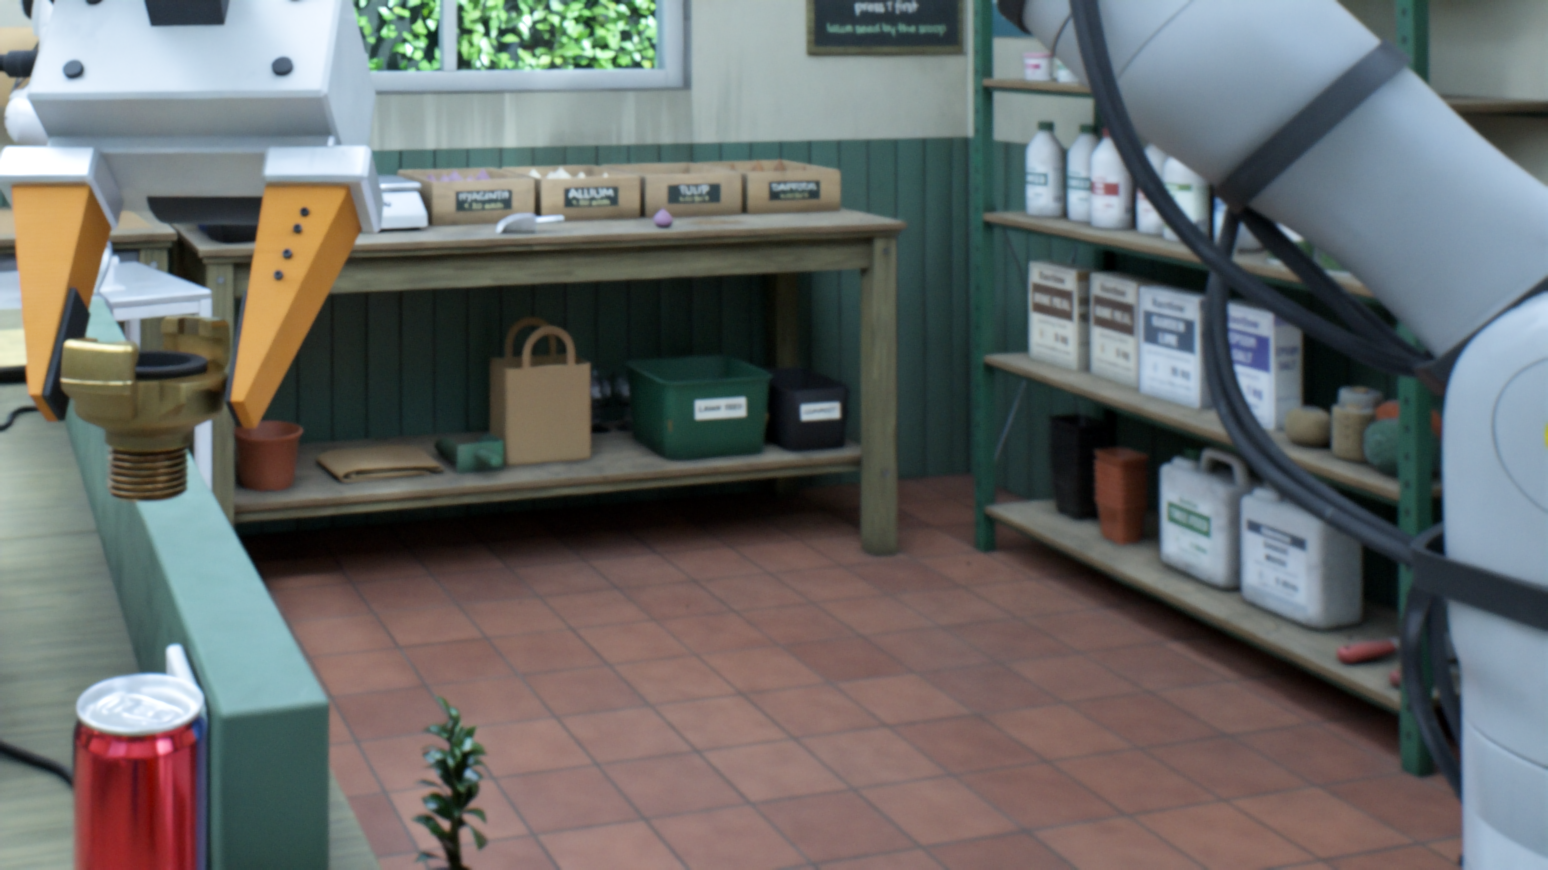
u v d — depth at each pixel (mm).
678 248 3845
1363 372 3377
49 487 1472
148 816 652
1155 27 631
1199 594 3370
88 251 438
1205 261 619
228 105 433
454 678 3228
